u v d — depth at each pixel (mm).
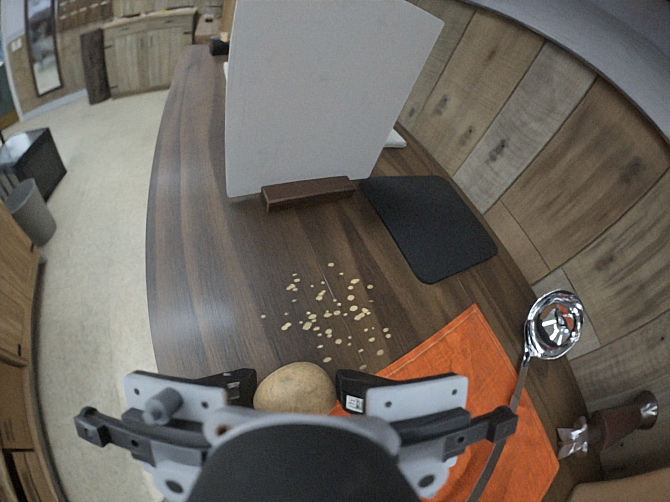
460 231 308
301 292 199
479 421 75
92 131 1305
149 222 187
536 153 258
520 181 293
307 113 184
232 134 167
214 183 235
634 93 99
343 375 132
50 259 745
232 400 107
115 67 1329
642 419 97
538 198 274
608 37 92
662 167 103
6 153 475
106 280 857
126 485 426
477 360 209
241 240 209
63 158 1070
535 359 231
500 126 294
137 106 1636
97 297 798
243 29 104
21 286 472
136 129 1459
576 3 99
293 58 137
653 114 87
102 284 838
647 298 142
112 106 1552
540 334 248
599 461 152
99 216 998
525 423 178
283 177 235
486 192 348
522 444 163
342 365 175
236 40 108
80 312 722
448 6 273
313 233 237
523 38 203
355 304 208
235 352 157
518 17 180
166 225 192
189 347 147
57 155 876
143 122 1527
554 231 262
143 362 755
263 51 123
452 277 261
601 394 191
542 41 182
